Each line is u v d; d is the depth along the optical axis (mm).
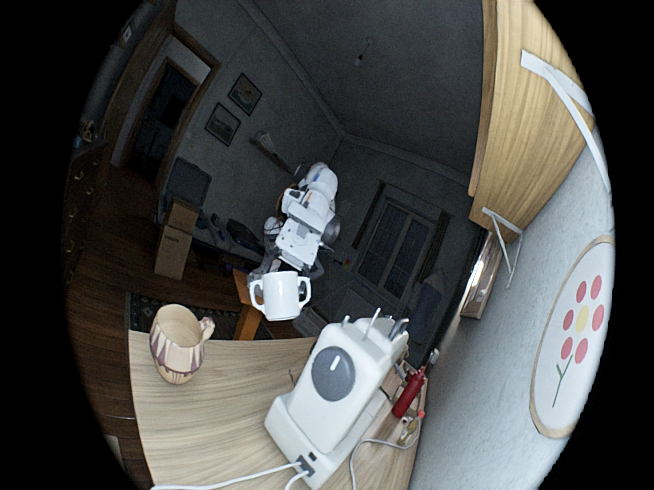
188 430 205
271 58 2442
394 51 1729
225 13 1555
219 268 2334
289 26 2023
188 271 1866
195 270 2000
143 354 237
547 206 265
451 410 426
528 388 150
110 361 466
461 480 169
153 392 202
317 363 269
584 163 109
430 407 680
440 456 301
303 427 281
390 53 1787
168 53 1987
